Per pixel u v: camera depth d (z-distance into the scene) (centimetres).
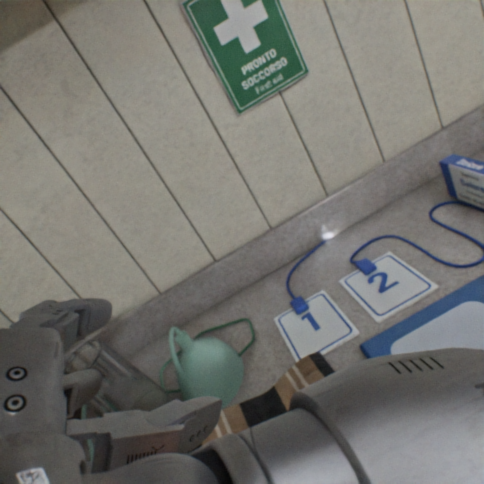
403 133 67.6
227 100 60.2
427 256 55.0
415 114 66.7
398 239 61.0
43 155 58.2
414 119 67.0
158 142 60.5
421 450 14.4
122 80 56.5
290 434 15.2
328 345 50.1
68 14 52.6
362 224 69.2
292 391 46.3
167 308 69.2
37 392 17.6
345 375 17.4
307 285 62.8
